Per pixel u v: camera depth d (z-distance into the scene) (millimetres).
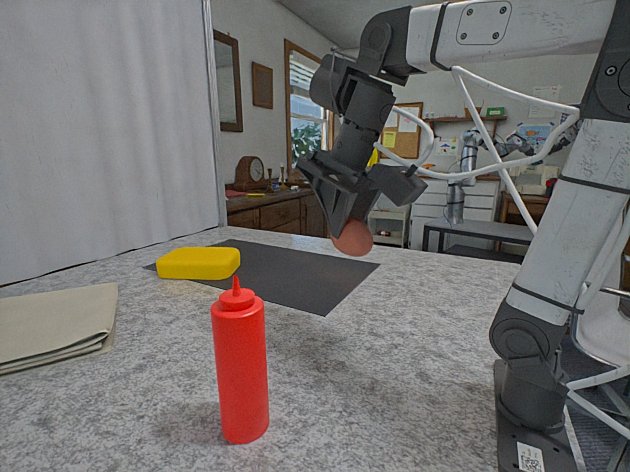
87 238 929
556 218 317
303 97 3063
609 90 260
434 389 441
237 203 1739
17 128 768
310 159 462
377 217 3695
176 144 1158
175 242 1147
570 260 316
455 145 3433
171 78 1107
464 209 3225
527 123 3178
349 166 448
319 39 3250
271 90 2598
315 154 460
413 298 715
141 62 1004
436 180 3293
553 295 328
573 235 311
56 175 853
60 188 864
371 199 503
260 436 365
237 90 2243
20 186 781
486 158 3401
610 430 1355
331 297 712
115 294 674
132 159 1021
